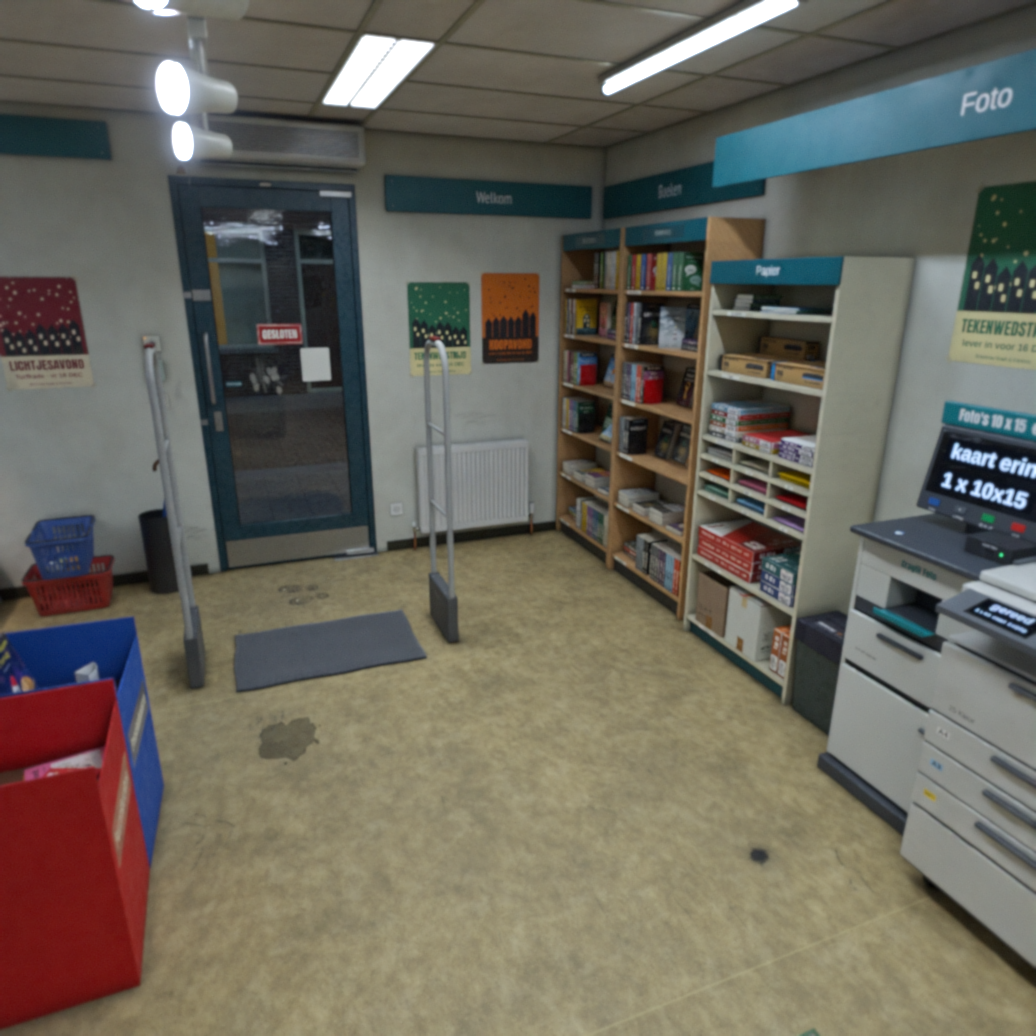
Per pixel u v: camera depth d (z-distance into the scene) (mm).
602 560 4953
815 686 3087
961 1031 1858
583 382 4982
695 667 3601
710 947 2088
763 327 3581
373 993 1949
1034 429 2265
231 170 4114
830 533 3075
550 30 2592
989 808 1983
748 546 3477
